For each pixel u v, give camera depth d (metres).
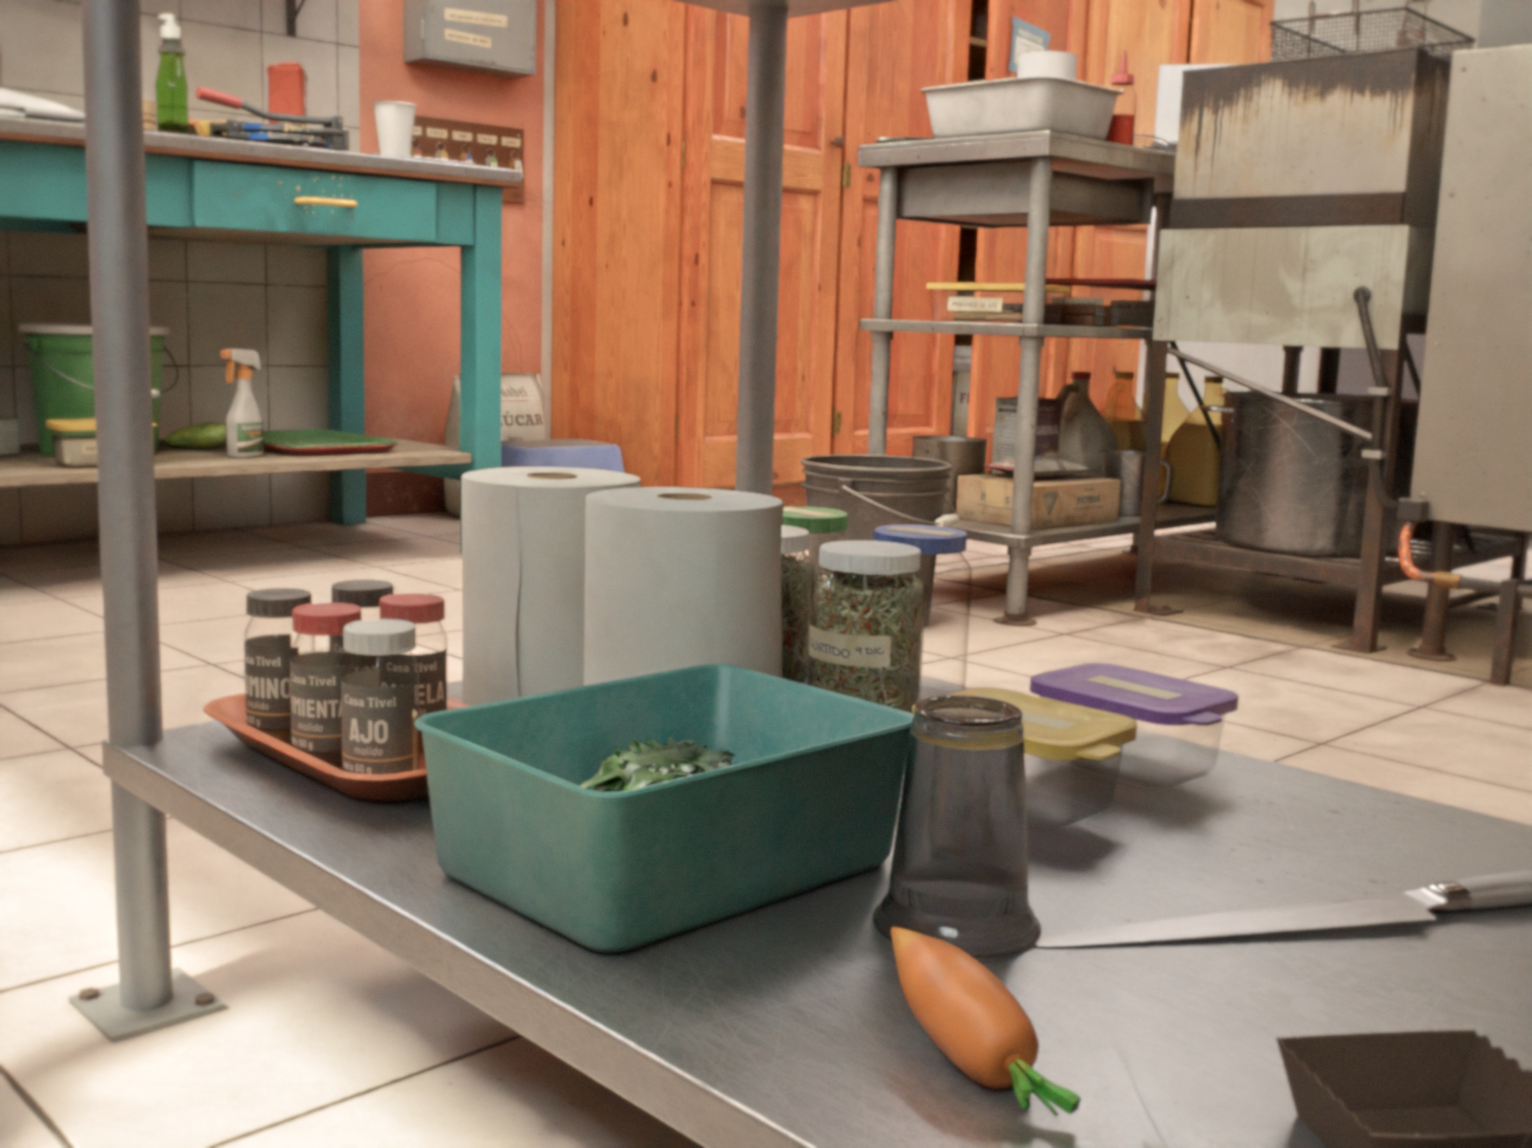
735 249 4.017
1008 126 2.785
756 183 1.518
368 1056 1.134
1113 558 3.727
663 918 0.811
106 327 1.095
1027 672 2.468
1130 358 5.386
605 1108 1.071
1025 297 2.778
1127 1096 0.671
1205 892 0.919
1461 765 2.005
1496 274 2.504
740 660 1.116
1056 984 0.784
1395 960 0.826
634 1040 0.709
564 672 1.230
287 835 0.966
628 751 0.928
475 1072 1.116
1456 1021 0.754
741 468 1.568
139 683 1.141
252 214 2.942
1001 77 4.552
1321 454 2.773
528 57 4.031
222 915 1.385
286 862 0.949
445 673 1.144
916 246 4.513
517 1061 1.134
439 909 0.856
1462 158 2.526
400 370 4.022
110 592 1.128
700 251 3.930
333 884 0.905
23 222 3.263
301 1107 1.058
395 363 4.009
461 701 1.311
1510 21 2.534
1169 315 2.916
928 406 4.669
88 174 1.082
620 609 1.108
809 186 4.169
